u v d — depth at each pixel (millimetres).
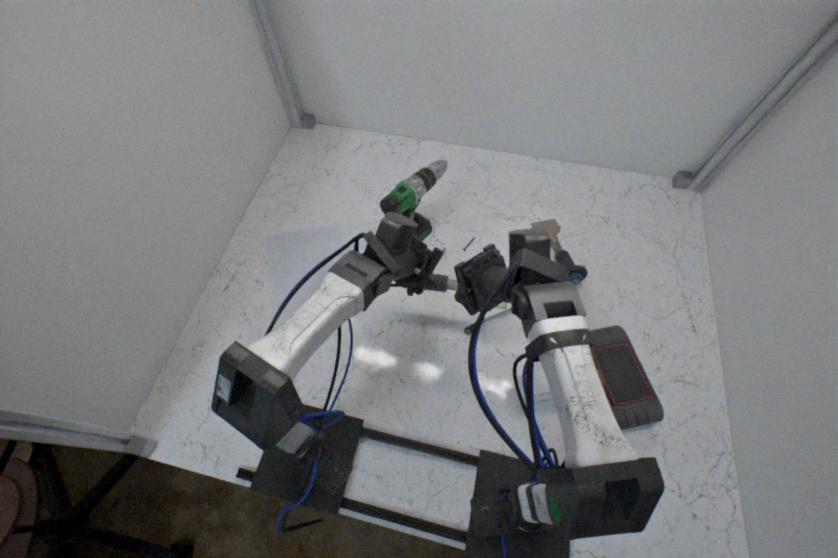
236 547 1425
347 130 1359
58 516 1349
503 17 948
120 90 728
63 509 1366
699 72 954
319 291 570
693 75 963
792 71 884
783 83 902
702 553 784
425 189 965
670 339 987
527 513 650
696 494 830
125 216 791
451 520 818
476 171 1259
